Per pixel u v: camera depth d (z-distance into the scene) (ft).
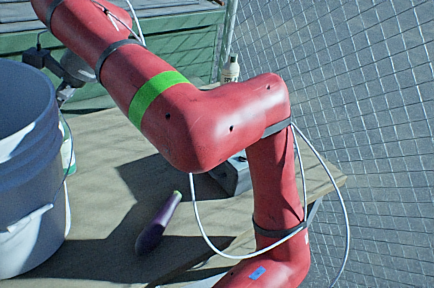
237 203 3.224
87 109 4.468
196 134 1.755
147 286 2.557
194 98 1.852
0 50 3.602
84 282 2.481
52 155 2.122
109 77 2.004
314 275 5.576
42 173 2.121
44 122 1.994
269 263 2.546
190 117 1.776
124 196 3.109
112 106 4.587
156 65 1.957
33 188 2.098
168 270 2.635
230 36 5.684
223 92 1.959
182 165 1.814
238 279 2.436
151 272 2.605
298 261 2.621
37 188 2.130
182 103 1.814
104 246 2.714
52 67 2.896
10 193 1.974
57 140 2.215
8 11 3.718
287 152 2.330
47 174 2.178
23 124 2.613
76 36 2.167
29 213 2.150
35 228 2.287
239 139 1.923
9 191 1.961
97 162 3.378
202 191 3.278
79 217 2.882
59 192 2.415
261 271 2.487
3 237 2.142
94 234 2.782
